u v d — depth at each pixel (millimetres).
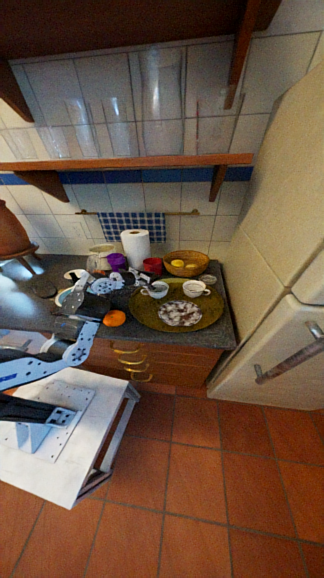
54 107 552
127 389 781
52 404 698
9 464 564
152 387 1134
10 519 719
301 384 619
